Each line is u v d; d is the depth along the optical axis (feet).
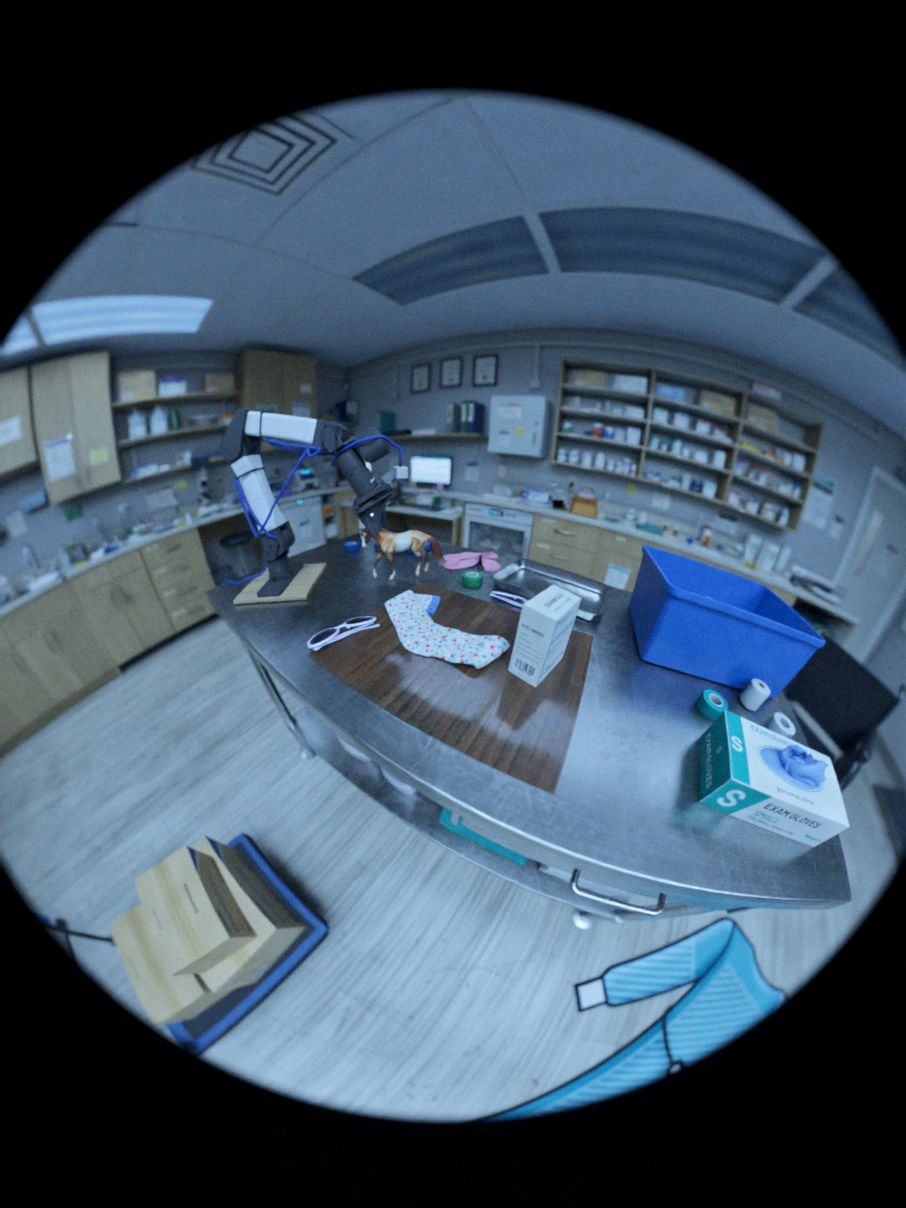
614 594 2.293
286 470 8.508
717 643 1.159
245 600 1.853
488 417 7.190
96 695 3.137
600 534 5.511
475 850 2.011
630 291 2.577
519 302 3.981
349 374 8.660
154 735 3.014
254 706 4.149
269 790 2.903
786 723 0.811
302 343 5.638
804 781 0.414
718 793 0.614
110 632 3.544
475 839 2.011
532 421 5.924
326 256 2.197
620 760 0.921
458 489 8.881
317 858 2.257
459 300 4.131
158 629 4.740
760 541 4.264
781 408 2.566
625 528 5.062
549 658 1.266
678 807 0.688
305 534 8.356
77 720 2.417
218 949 0.545
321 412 8.675
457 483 8.794
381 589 2.163
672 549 4.682
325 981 1.000
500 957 1.404
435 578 2.382
